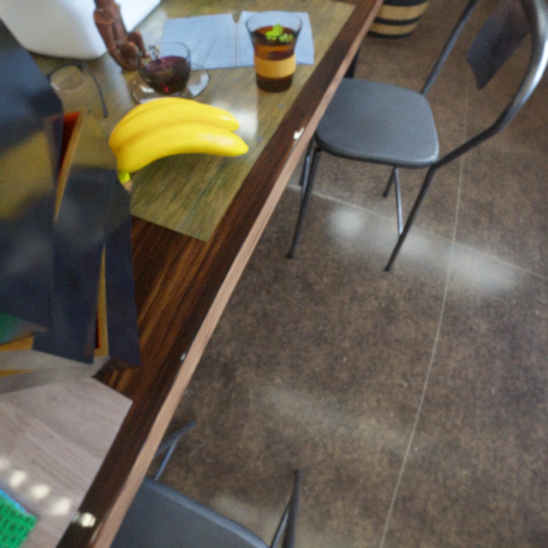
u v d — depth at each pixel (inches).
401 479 39.11
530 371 45.12
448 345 47.38
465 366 45.83
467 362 46.09
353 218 57.58
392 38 86.17
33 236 6.58
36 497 9.81
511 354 46.40
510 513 37.07
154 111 13.45
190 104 14.07
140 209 15.29
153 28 23.75
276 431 42.36
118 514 10.43
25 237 6.26
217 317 14.58
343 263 53.67
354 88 36.66
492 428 41.63
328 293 51.36
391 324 49.05
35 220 6.81
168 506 18.30
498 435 41.18
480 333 48.09
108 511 9.75
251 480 39.39
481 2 100.34
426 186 34.45
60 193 8.30
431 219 57.70
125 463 10.45
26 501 9.77
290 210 58.27
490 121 71.26
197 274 13.82
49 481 10.02
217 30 23.07
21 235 6.13
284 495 38.52
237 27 23.27
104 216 11.04
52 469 10.18
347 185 60.91
